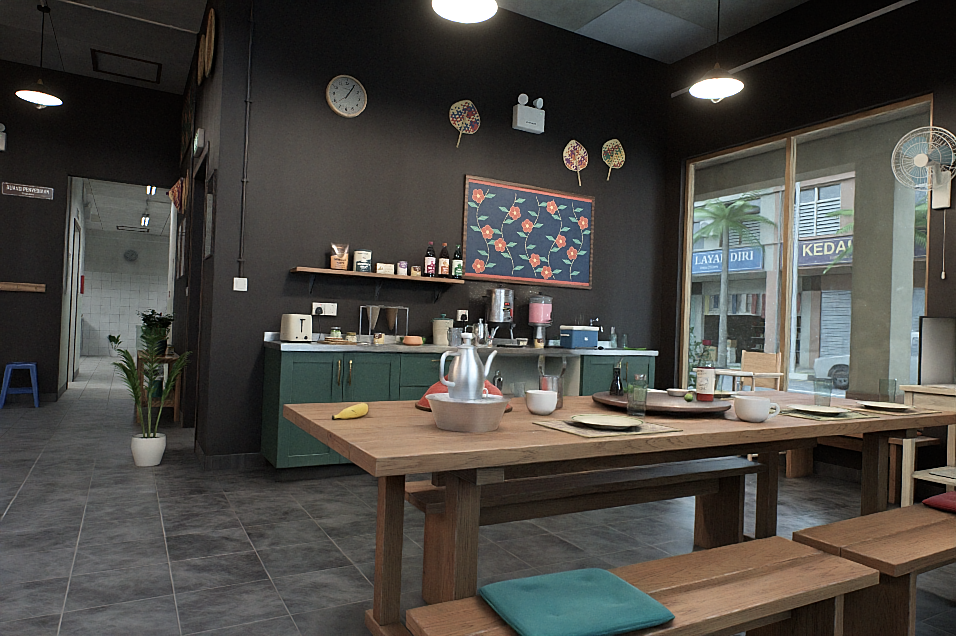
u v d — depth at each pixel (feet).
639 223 20.044
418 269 15.719
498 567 8.822
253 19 14.101
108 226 46.699
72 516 10.321
